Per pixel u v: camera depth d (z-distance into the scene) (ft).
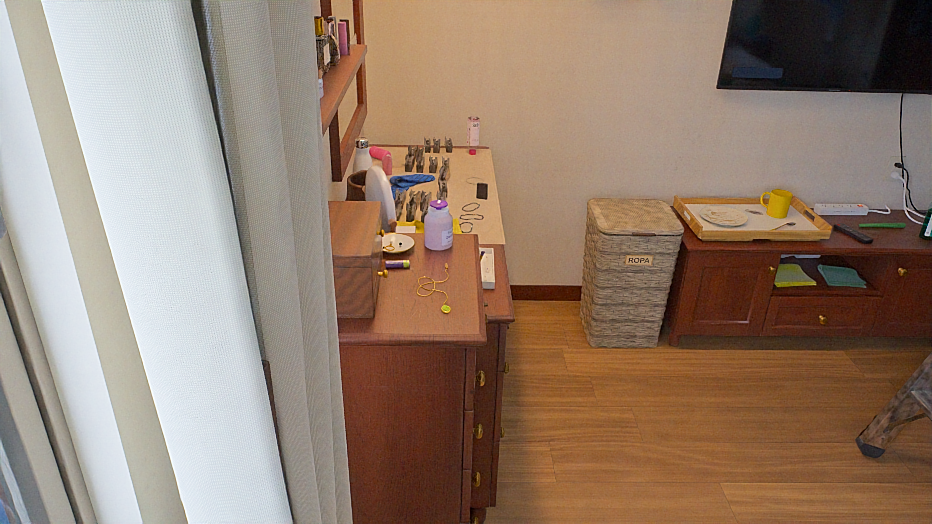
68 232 2.118
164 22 1.224
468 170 8.687
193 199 1.370
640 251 9.014
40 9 1.957
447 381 4.229
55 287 2.186
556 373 9.201
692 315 9.469
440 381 4.227
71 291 2.195
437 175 8.503
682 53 9.184
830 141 9.805
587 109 9.495
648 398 8.797
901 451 8.077
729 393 8.935
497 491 7.354
